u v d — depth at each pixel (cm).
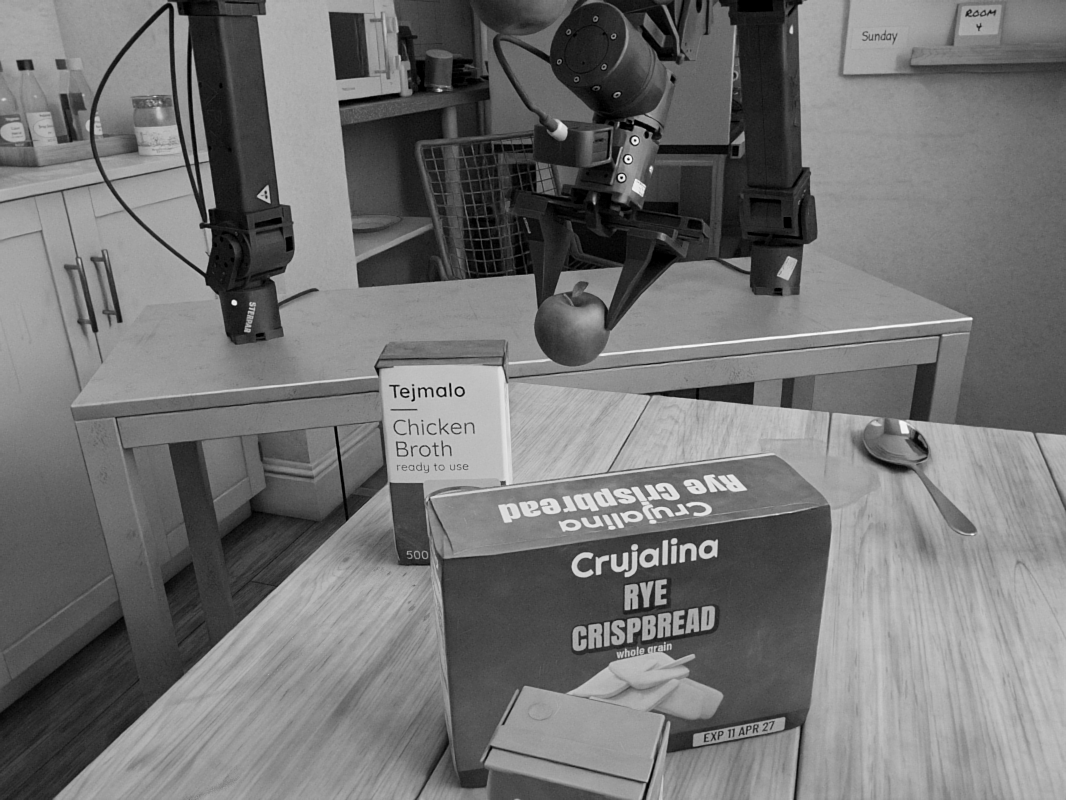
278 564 192.6
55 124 185.1
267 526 208.2
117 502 84.7
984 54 127.3
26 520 146.7
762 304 103.3
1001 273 141.2
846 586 51.7
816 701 42.9
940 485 62.7
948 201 139.8
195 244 178.2
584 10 62.3
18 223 138.9
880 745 40.1
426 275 359.0
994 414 149.8
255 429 84.8
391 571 54.7
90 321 150.4
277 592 53.0
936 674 44.4
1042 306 141.0
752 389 278.9
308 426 85.7
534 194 72.7
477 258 387.3
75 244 149.7
